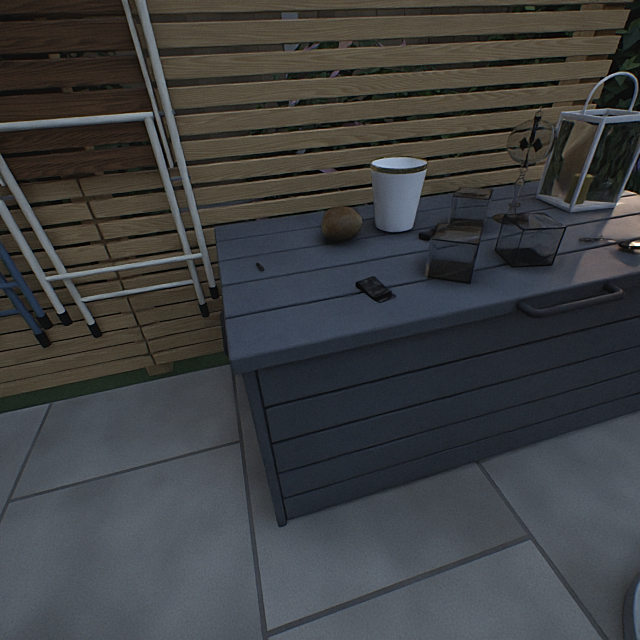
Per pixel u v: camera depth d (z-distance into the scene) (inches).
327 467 29.27
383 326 21.28
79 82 28.59
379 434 28.69
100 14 28.52
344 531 32.24
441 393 27.90
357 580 29.13
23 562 31.38
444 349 25.07
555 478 35.34
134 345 45.78
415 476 34.30
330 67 34.82
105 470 38.38
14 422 44.40
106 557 31.40
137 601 28.66
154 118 31.62
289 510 31.39
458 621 26.71
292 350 20.25
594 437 38.88
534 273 25.53
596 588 27.96
